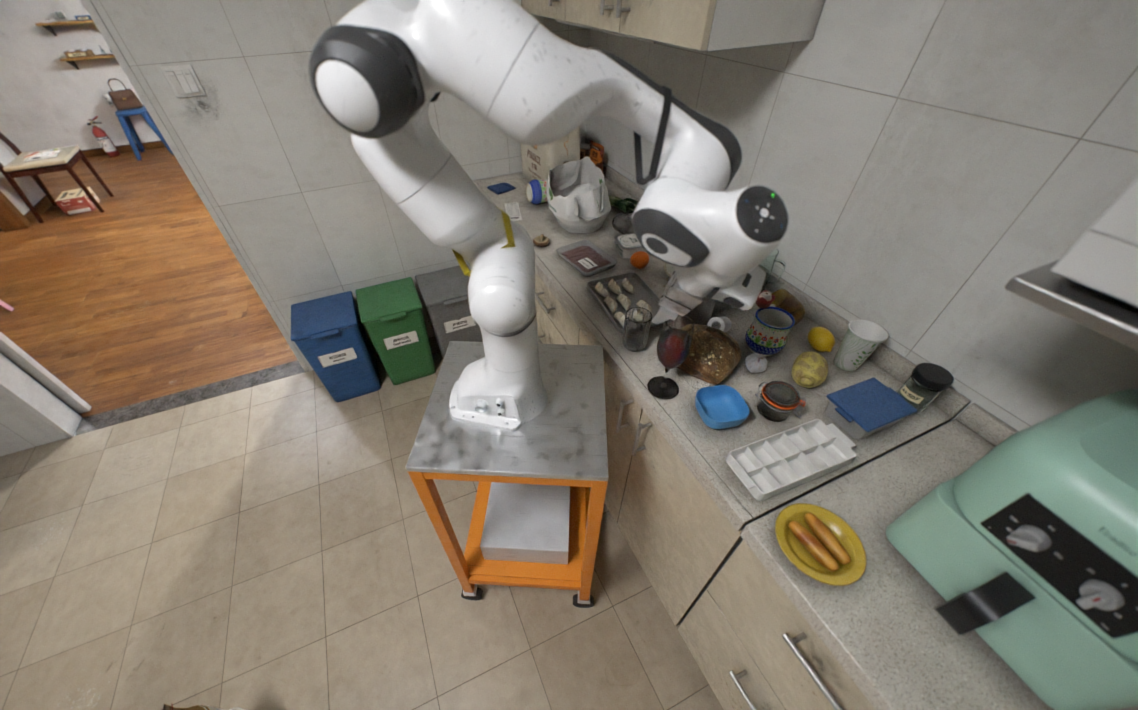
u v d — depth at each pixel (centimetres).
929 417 91.8
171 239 335.4
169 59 132.6
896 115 86.4
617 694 124.0
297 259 186.1
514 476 83.3
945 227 84.3
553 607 140.8
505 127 47.7
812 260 112.9
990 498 55.1
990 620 52.7
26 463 185.9
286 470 180.8
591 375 101.0
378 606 142.1
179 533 161.6
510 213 168.5
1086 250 42.7
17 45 414.8
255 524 163.7
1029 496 50.8
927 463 83.6
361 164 172.6
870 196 95.3
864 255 100.2
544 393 93.8
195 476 179.5
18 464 185.6
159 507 169.6
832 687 70.2
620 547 154.6
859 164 95.4
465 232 62.8
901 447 86.4
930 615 64.6
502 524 128.8
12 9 400.4
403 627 137.5
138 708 123.7
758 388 98.8
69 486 177.2
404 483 175.2
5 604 144.7
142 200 392.4
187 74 135.4
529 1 149.4
